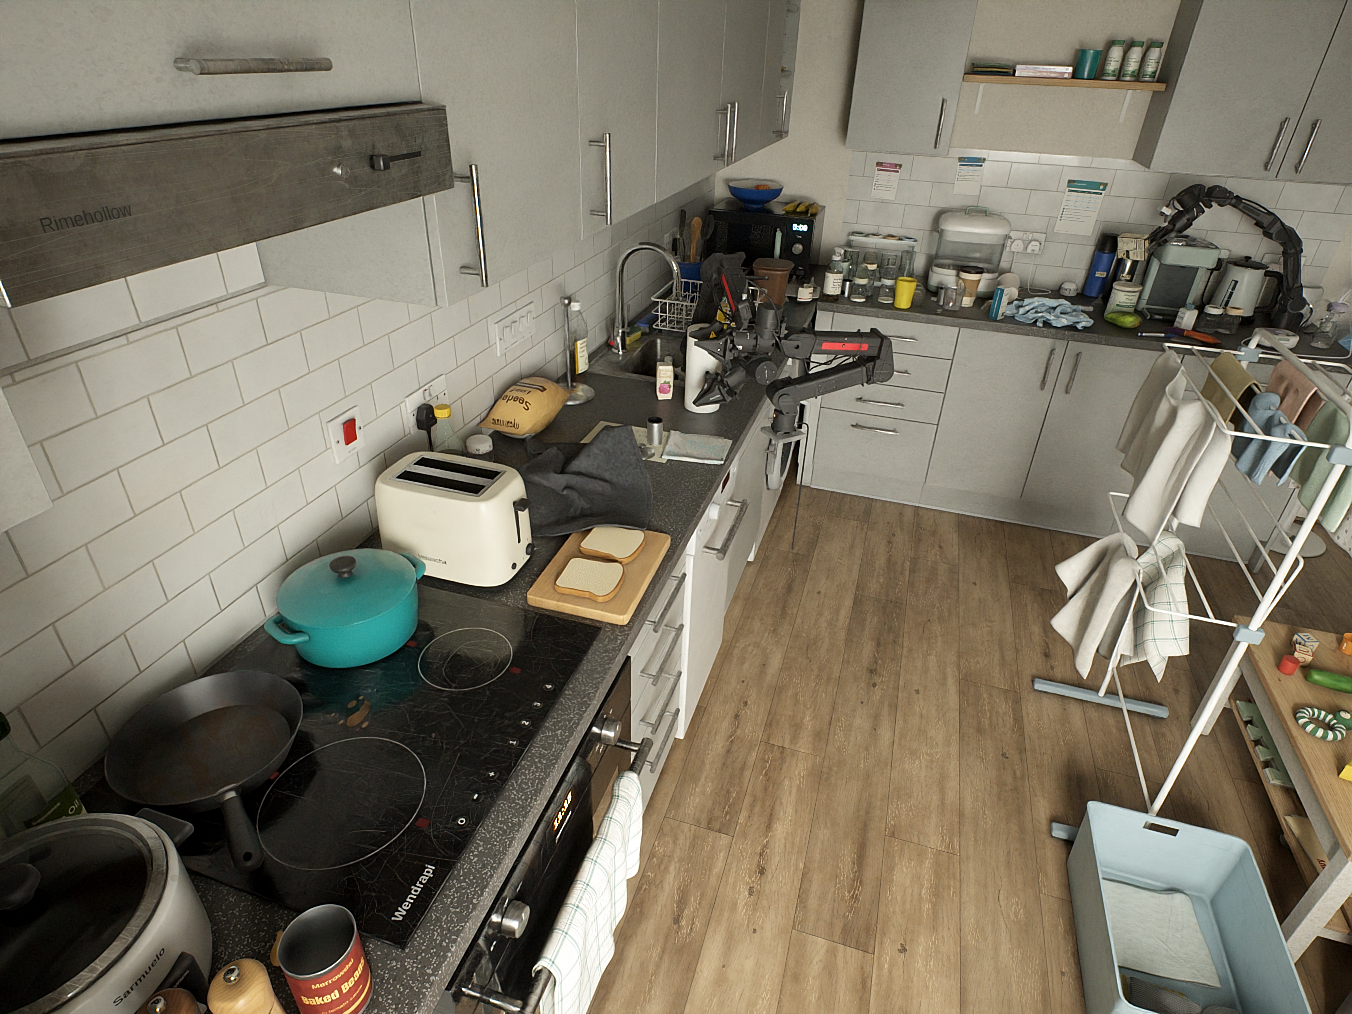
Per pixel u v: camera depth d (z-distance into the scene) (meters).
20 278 0.555
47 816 0.846
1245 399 1.759
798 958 1.780
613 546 1.519
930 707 2.473
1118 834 1.935
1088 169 3.163
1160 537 1.977
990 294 3.247
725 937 1.816
